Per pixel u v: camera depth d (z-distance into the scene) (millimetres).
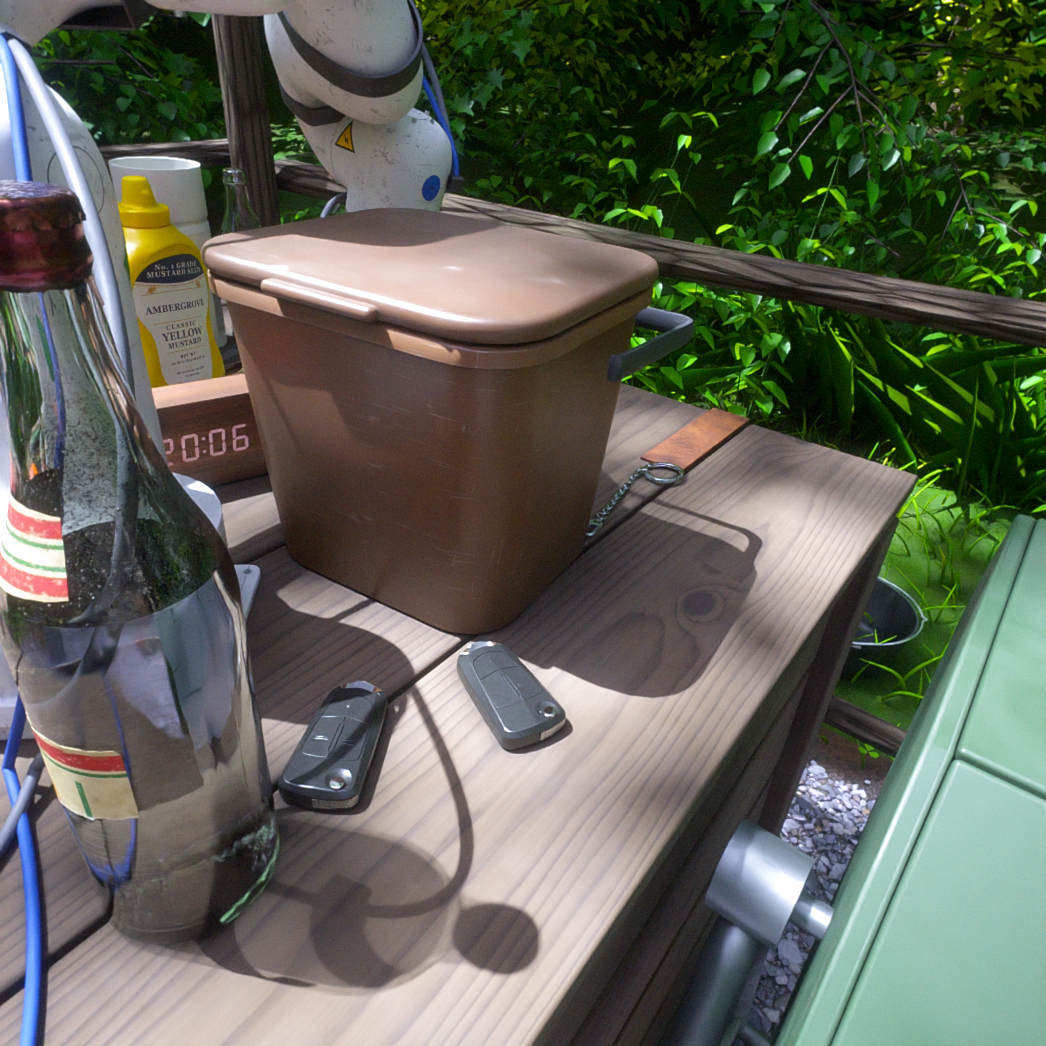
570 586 508
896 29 7576
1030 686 251
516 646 454
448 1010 283
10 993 285
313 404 419
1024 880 210
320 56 514
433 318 338
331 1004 283
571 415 423
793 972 1090
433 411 374
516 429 377
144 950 295
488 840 343
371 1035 275
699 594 510
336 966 294
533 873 331
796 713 781
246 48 1044
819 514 612
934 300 712
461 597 439
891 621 1686
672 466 657
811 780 1381
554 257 438
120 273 336
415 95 558
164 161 782
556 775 376
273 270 379
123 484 212
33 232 179
